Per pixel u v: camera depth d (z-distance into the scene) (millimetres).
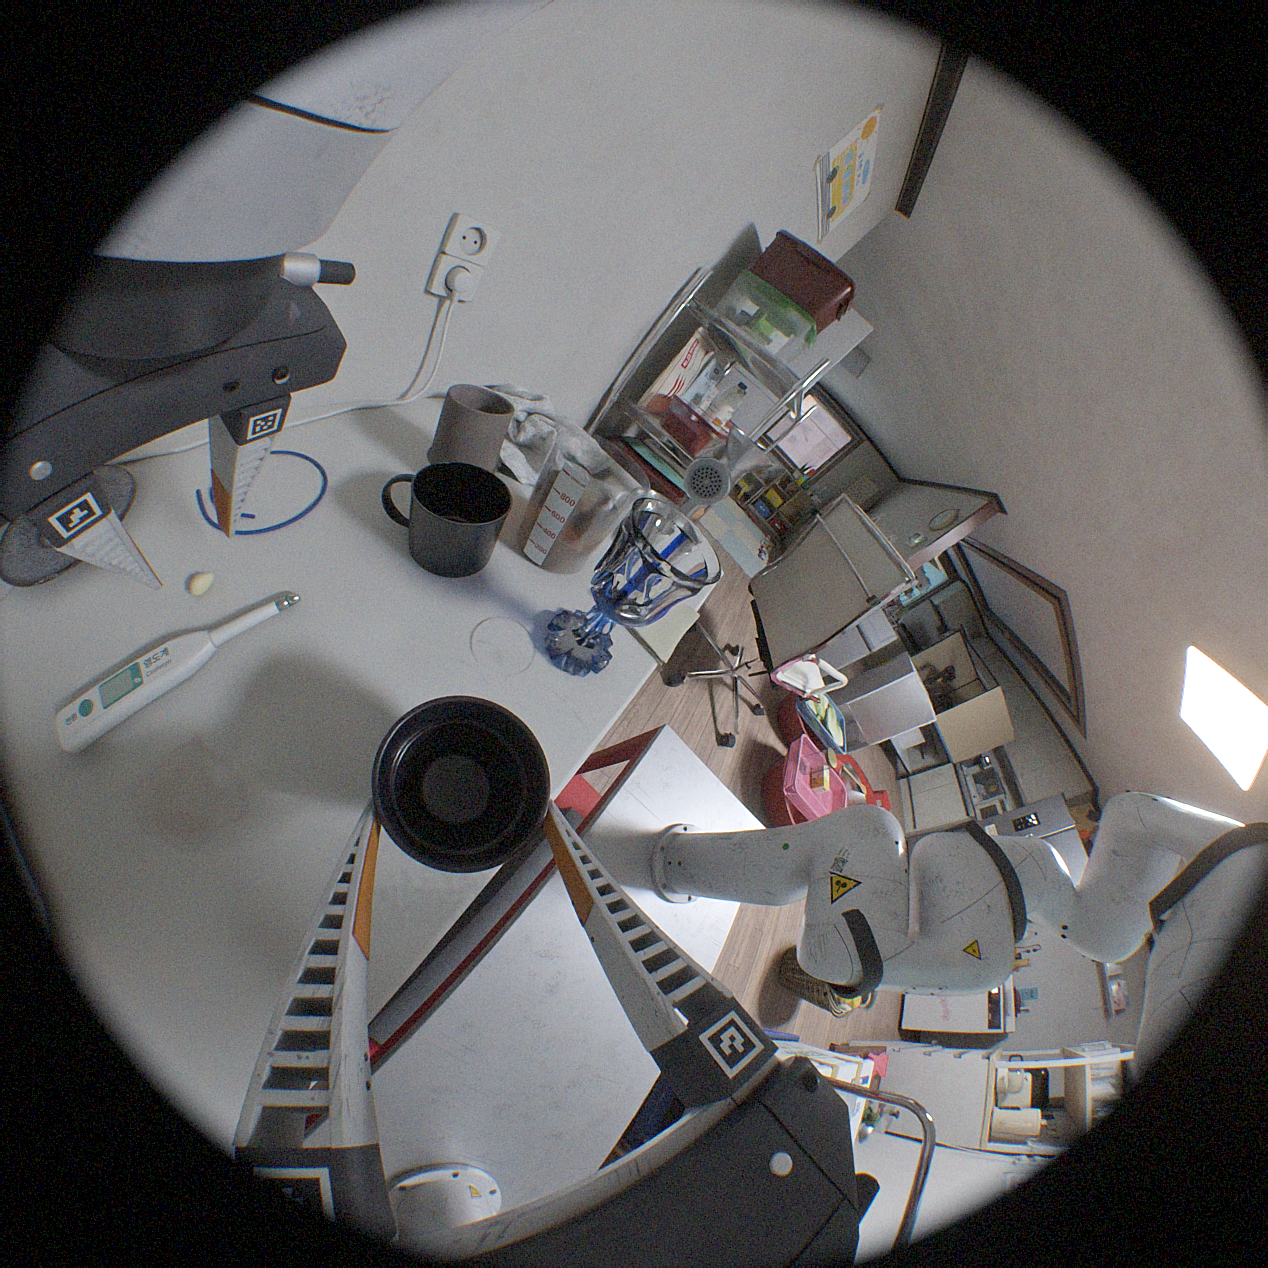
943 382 1087
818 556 1024
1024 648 2152
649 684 1331
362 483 232
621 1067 162
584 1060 155
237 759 90
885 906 141
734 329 536
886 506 3272
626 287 411
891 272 682
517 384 453
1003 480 1176
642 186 202
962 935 99
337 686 156
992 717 2003
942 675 2637
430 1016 125
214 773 75
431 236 149
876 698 1971
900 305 848
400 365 282
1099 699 888
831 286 379
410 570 234
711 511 3134
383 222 100
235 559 124
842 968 120
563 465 240
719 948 327
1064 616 1122
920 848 191
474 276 230
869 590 753
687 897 347
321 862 99
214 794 70
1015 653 2446
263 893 66
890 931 125
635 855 355
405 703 185
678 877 331
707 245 378
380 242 119
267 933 54
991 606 2840
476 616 257
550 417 479
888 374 1604
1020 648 2239
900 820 2514
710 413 868
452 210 133
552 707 260
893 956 108
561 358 504
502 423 267
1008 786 2026
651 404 742
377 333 216
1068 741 1488
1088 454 427
